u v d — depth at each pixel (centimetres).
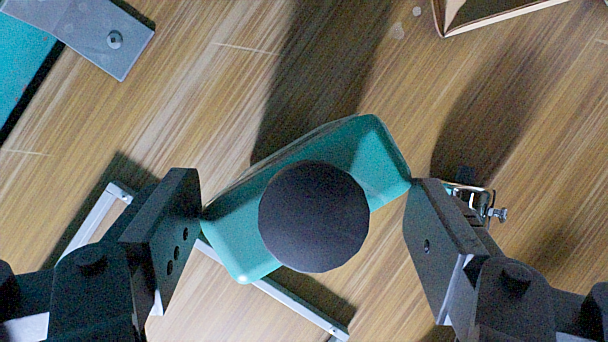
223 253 10.4
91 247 6.7
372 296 26.1
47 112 23.4
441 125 25.1
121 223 8.5
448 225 8.3
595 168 26.2
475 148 25.5
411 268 26.1
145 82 23.6
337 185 8.2
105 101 23.6
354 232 8.3
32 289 6.5
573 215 26.5
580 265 26.9
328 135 10.7
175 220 8.9
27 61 22.9
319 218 8.3
